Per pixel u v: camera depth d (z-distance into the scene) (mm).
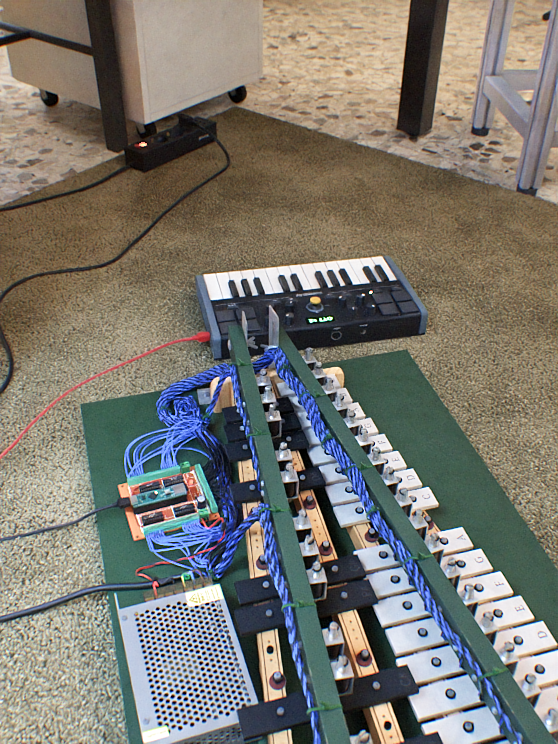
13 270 1325
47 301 1253
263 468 813
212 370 1019
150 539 862
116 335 1182
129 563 837
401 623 755
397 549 752
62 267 1334
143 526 871
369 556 806
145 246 1391
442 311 1246
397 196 1557
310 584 717
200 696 679
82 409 1027
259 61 1916
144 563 837
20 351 1150
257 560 787
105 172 1627
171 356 1141
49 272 1310
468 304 1262
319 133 1802
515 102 1617
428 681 704
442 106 1981
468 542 822
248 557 818
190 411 994
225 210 1504
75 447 997
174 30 1662
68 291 1277
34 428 1024
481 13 2666
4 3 1792
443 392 1090
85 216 1473
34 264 1340
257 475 829
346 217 1487
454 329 1210
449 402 1077
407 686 679
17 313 1220
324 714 609
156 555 846
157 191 1562
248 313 1156
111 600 801
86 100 1780
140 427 1002
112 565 835
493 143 1803
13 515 908
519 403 1077
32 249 1374
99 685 746
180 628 766
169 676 693
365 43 2383
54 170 1656
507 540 869
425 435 998
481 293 1289
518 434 1026
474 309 1251
